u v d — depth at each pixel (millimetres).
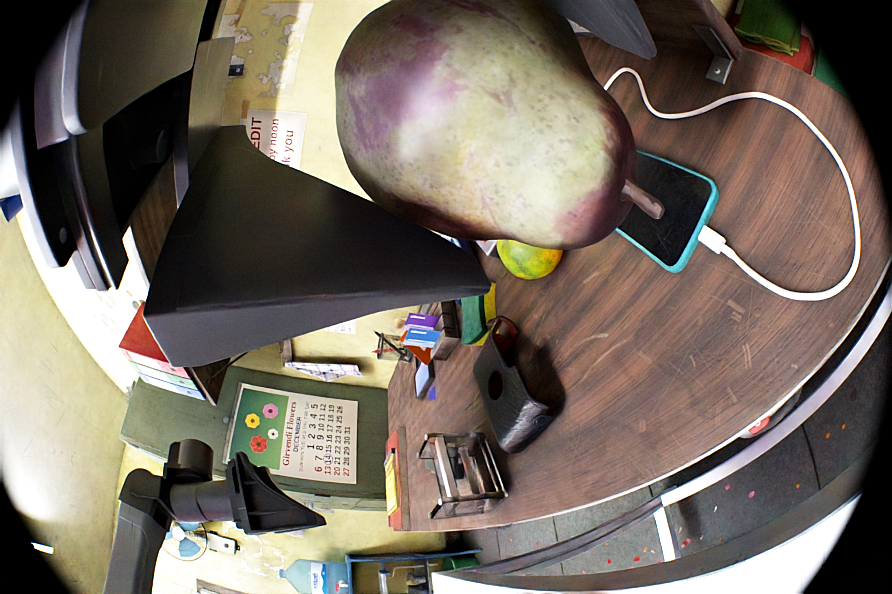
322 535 1486
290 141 477
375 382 1171
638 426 171
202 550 1016
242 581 996
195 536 1009
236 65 327
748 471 349
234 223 54
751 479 328
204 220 51
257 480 248
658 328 172
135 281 638
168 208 431
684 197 144
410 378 842
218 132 80
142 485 178
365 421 1074
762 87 59
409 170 53
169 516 199
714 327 126
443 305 575
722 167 115
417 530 572
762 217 90
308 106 434
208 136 70
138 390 729
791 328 70
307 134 476
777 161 69
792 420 227
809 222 54
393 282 60
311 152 505
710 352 127
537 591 156
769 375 81
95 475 708
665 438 145
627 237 200
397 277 61
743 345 103
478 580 252
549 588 153
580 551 394
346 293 54
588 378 234
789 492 186
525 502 269
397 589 1339
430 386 657
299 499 999
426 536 1701
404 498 677
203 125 61
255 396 966
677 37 106
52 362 531
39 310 438
